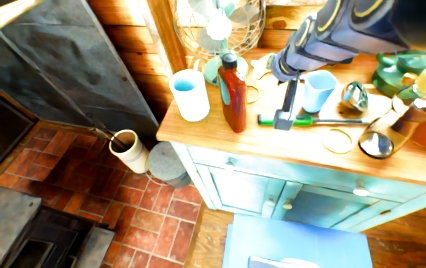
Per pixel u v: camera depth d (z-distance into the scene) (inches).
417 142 19.13
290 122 11.88
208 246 46.73
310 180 24.47
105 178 59.39
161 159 48.67
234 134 22.51
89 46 37.54
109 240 41.52
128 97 47.91
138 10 37.25
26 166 65.27
